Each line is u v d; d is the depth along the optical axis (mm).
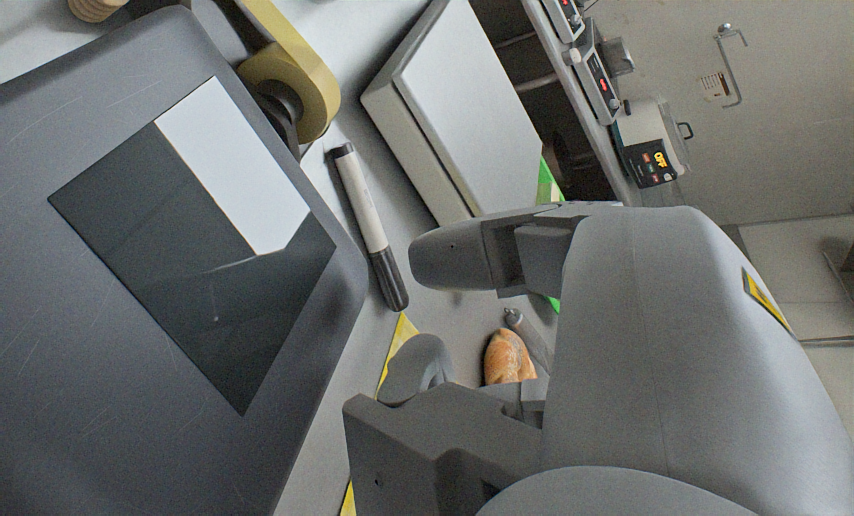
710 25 2298
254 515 123
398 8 549
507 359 437
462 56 501
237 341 133
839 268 2296
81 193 113
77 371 103
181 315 123
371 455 101
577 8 1944
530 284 149
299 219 166
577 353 77
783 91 2322
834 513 52
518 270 168
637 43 2458
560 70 1876
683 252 87
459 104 454
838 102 2263
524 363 455
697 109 2507
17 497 92
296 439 139
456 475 89
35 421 95
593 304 83
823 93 2267
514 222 160
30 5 229
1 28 216
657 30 2394
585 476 51
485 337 465
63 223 109
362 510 104
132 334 113
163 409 113
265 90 273
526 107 2858
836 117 2296
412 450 90
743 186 2614
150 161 130
